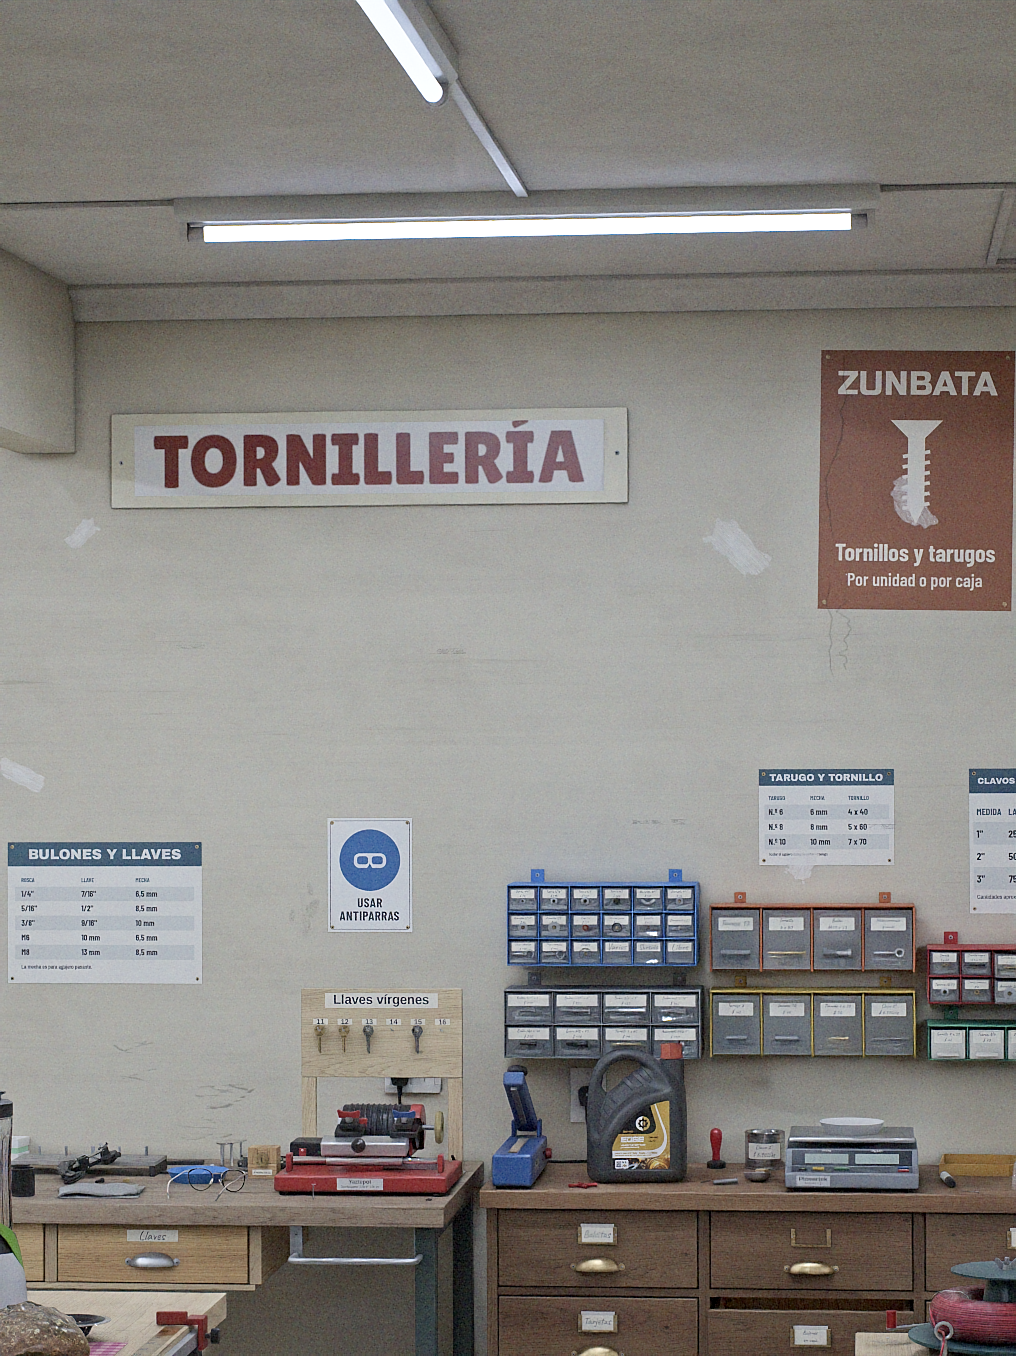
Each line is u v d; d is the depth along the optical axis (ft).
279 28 15.232
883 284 23.448
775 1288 22.105
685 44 15.630
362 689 23.903
